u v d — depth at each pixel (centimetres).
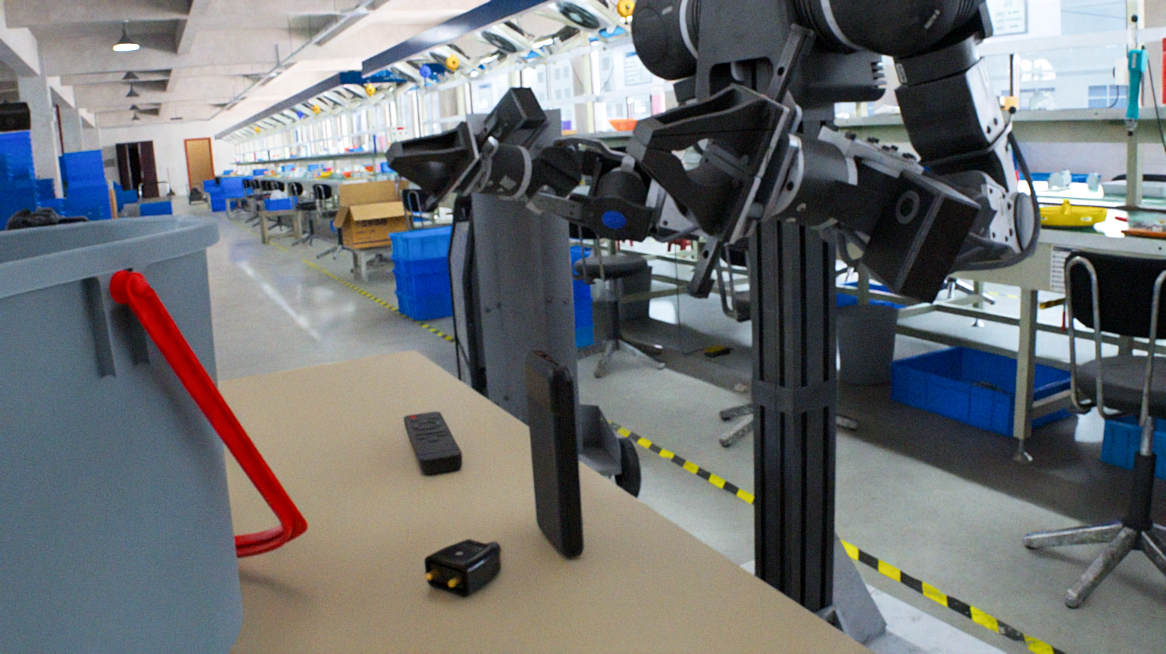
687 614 54.4
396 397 106.7
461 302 289.8
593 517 69.7
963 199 48.9
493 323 254.9
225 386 116.2
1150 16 560.0
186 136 3428.0
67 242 61.0
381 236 720.3
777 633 51.4
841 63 75.7
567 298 255.7
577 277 401.5
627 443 254.9
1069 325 180.3
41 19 1086.9
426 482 78.9
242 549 62.1
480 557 59.0
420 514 72.0
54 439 38.2
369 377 116.9
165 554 45.7
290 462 85.8
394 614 56.2
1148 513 187.6
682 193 50.0
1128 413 177.8
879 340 352.6
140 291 40.6
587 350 415.7
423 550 65.4
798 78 73.5
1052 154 652.1
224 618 51.3
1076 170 635.5
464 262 266.2
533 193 97.6
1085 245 223.1
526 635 53.1
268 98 3003.6
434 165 90.9
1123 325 168.4
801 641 50.4
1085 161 627.3
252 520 72.1
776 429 87.3
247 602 58.3
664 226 94.9
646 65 94.2
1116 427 250.0
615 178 95.9
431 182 90.9
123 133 3312.5
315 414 101.5
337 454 87.5
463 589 58.5
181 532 46.9
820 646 49.7
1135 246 210.0
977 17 67.9
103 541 41.2
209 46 1584.3
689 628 52.8
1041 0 294.3
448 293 552.3
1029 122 309.0
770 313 85.5
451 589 58.6
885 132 373.9
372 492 77.2
